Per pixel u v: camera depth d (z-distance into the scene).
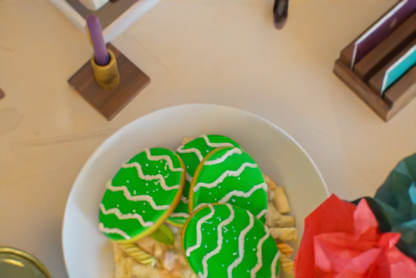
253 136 1.166
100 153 1.154
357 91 1.201
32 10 1.259
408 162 0.912
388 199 0.908
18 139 1.211
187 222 1.084
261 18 1.247
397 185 0.894
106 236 1.125
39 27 1.252
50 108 1.221
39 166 1.200
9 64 1.239
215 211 1.086
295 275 0.901
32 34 1.250
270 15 1.248
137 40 1.243
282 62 1.229
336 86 1.218
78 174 1.144
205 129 1.173
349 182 1.183
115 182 1.142
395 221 0.871
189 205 1.103
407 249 0.874
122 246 1.127
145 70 1.232
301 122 1.207
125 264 1.135
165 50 1.238
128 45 1.242
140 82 1.214
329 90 1.217
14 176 1.198
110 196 1.138
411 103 1.209
